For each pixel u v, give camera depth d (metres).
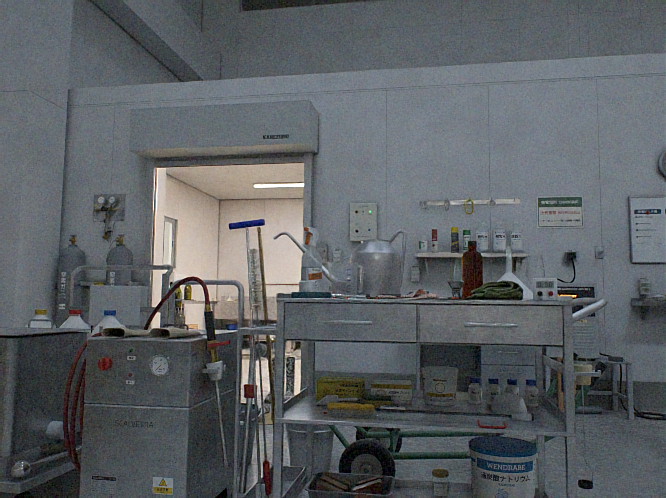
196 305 10.046
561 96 5.034
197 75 9.254
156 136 5.268
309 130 5.022
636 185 4.855
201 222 10.284
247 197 10.888
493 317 1.730
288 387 4.963
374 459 2.502
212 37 10.270
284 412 1.915
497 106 5.124
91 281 5.663
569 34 9.168
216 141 5.159
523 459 1.927
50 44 5.530
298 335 1.830
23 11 5.311
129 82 7.850
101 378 1.943
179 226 9.385
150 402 1.904
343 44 9.822
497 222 4.891
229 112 5.163
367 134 5.310
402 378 5.037
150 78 8.440
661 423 4.171
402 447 3.397
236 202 11.092
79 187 5.785
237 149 5.233
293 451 2.900
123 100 5.791
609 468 3.007
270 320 10.750
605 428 3.981
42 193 5.405
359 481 2.169
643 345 4.728
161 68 8.786
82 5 6.799
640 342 4.734
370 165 5.278
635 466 3.050
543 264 4.927
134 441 1.901
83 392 2.030
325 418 1.824
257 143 5.088
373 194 5.247
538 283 1.767
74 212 5.768
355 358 5.134
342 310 1.813
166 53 8.442
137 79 8.065
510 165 5.055
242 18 10.202
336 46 9.841
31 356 2.267
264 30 10.105
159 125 5.274
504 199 5.032
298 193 10.429
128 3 7.099
